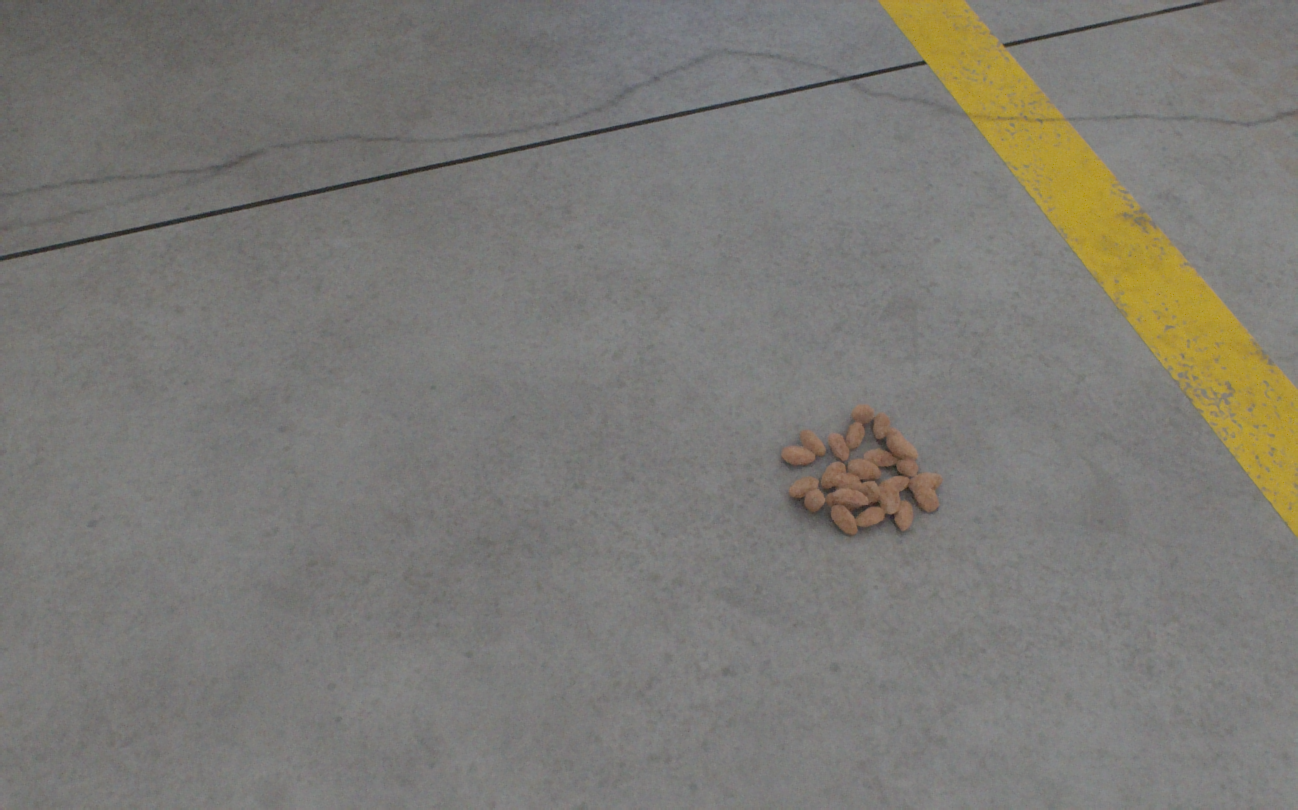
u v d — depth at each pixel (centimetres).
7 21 139.4
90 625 91.8
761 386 106.7
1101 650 91.0
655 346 109.5
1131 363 108.6
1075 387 106.8
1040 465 101.6
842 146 126.8
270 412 104.5
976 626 92.2
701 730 86.9
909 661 90.4
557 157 125.4
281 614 92.5
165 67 134.3
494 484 100.0
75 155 125.0
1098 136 128.1
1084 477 100.8
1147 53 137.1
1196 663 90.4
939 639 91.5
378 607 92.9
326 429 103.4
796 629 92.0
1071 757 85.8
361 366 107.8
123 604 92.9
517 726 87.0
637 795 84.0
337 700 88.2
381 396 105.7
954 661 90.4
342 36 138.0
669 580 94.5
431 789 84.1
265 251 116.6
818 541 96.8
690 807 83.5
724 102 131.2
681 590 94.0
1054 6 142.7
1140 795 84.2
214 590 93.7
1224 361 108.7
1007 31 139.5
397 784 84.3
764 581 94.5
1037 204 121.4
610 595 93.7
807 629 92.0
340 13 140.8
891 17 141.0
